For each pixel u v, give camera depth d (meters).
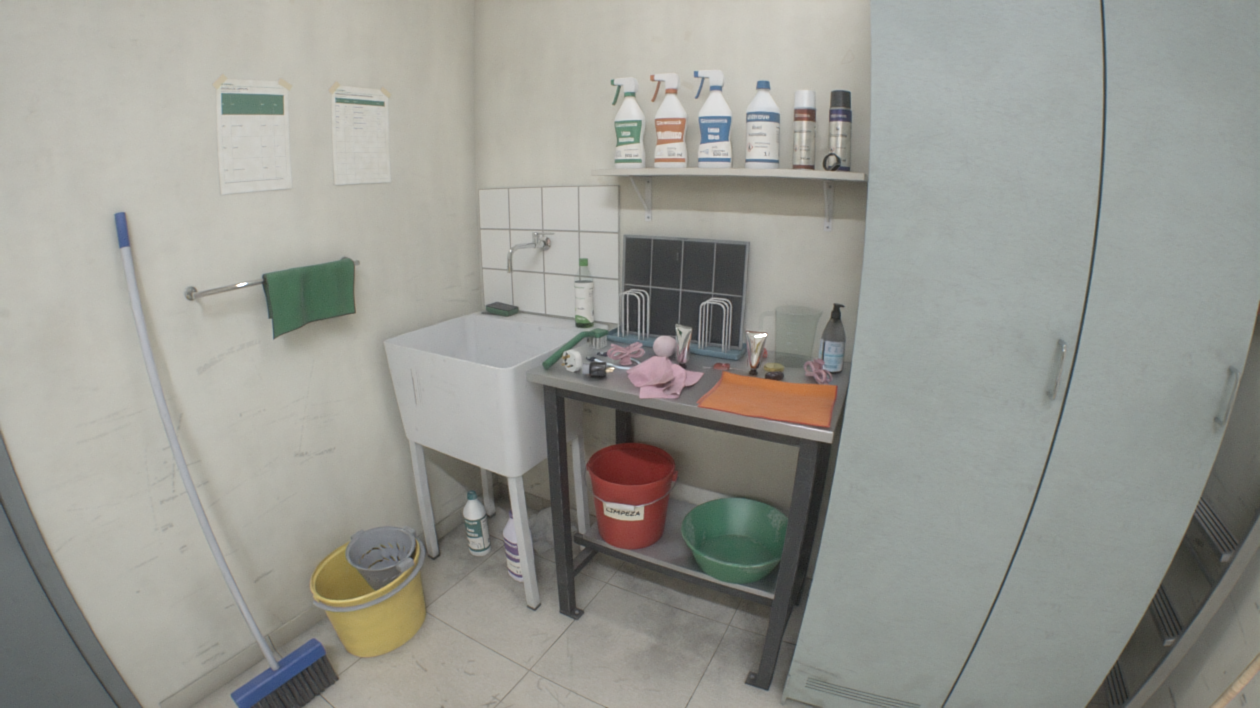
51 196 0.707
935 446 0.872
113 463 0.889
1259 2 0.386
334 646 1.350
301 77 1.200
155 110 0.879
